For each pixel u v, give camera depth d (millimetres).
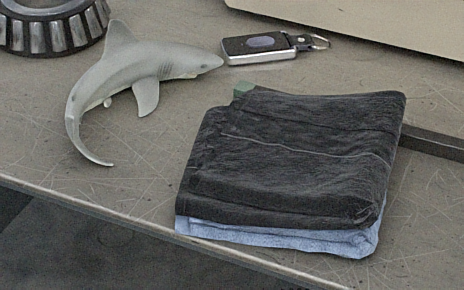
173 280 1540
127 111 749
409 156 705
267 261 615
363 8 803
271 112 696
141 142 716
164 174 686
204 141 682
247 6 855
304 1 824
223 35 845
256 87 754
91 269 1559
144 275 1549
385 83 784
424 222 646
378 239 632
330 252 613
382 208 635
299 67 803
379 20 803
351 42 837
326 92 773
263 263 615
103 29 839
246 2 852
